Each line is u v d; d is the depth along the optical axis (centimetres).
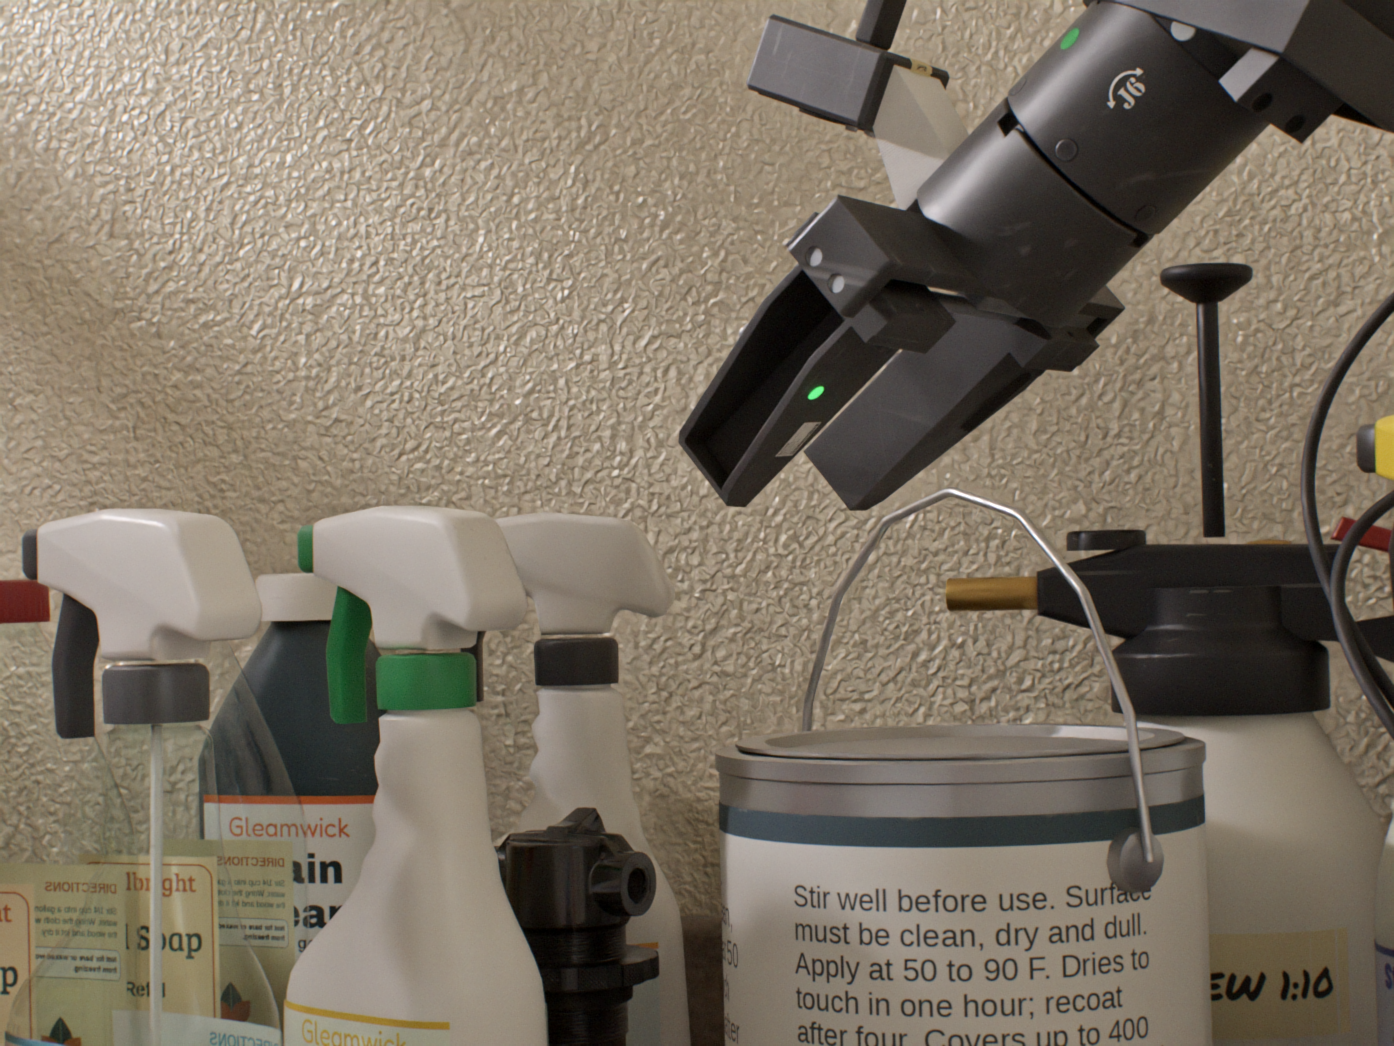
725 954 91.6
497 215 123.6
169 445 127.7
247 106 127.0
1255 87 68.0
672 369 121.2
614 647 109.1
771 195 120.2
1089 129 70.2
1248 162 114.6
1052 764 84.6
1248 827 99.7
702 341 120.9
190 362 127.5
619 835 99.1
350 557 94.0
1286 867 99.5
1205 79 69.0
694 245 121.1
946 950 84.3
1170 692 102.3
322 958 92.8
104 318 128.7
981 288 72.7
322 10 126.1
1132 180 70.5
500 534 92.0
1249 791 100.5
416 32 124.8
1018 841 84.4
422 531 91.3
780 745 95.2
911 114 74.8
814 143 119.7
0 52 130.5
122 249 128.6
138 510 88.2
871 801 85.2
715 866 120.2
